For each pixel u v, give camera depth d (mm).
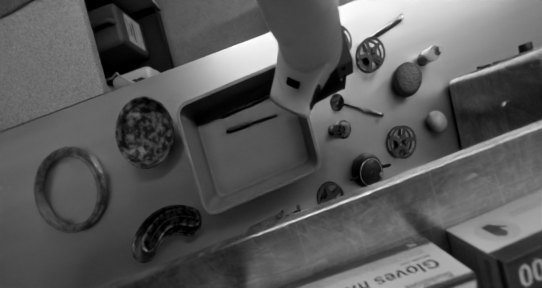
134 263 850
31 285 843
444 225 295
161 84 827
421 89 852
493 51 853
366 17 837
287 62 340
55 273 844
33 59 813
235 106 833
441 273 232
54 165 829
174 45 1699
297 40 271
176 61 1704
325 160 853
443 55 849
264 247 291
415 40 844
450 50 849
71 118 824
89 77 820
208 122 833
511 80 619
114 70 1660
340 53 354
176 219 846
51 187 832
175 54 1701
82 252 843
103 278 849
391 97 850
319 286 270
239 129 837
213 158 838
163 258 852
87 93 822
